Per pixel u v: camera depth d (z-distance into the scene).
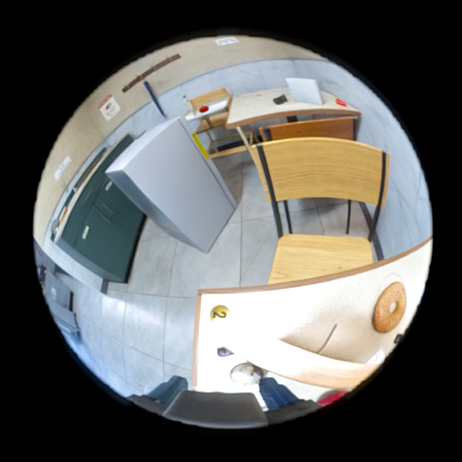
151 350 1.003
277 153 0.416
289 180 0.471
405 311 0.114
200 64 0.970
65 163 0.984
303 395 0.137
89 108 0.986
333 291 0.227
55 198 0.917
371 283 0.200
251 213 1.358
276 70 1.011
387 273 0.191
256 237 1.231
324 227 1.072
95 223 1.151
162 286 1.298
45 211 0.750
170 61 0.835
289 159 0.422
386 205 0.608
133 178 0.707
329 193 0.460
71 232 0.874
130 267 1.556
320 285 0.241
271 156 0.426
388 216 0.605
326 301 0.224
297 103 0.642
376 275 0.202
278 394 0.055
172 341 1.009
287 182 0.478
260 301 0.265
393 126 0.250
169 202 0.924
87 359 1.029
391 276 0.183
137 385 0.783
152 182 0.801
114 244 1.343
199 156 0.988
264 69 1.024
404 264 0.174
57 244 0.906
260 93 0.939
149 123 1.593
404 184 0.368
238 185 1.583
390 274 0.186
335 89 0.577
